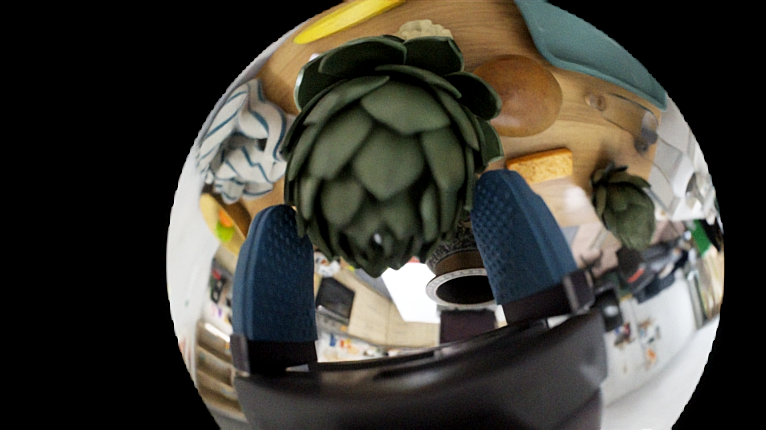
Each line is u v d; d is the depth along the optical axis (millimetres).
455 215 62
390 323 2671
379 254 60
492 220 64
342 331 1701
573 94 88
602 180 168
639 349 1387
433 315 779
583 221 257
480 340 55
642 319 1619
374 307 2437
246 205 184
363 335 2059
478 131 57
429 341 2334
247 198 138
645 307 1679
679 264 1034
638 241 125
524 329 50
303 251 57
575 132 130
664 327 1184
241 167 77
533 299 52
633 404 691
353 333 1891
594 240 1572
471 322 541
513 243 54
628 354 1483
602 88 59
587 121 111
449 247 169
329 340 1872
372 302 2415
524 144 162
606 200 159
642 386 914
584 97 85
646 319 1562
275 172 144
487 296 212
